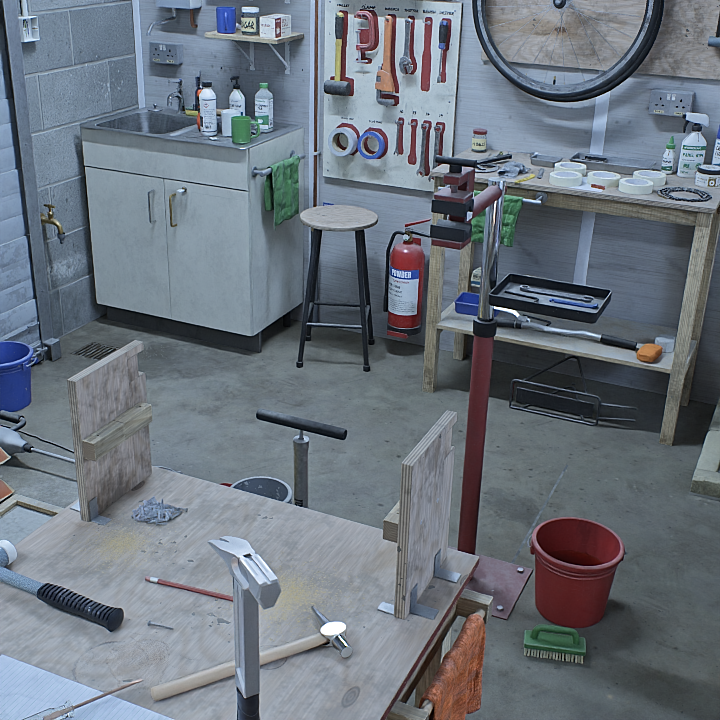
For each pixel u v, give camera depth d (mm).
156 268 4455
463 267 4295
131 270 4517
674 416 3765
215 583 1685
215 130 4235
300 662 1519
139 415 1870
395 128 4248
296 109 4428
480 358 2723
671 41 3691
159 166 4249
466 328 4004
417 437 3823
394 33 4101
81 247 4584
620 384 4269
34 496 3396
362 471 3590
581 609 2817
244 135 4103
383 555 1767
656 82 3777
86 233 4597
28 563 1723
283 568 1726
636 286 4088
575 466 3658
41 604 1627
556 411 4043
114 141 4298
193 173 4192
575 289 2651
